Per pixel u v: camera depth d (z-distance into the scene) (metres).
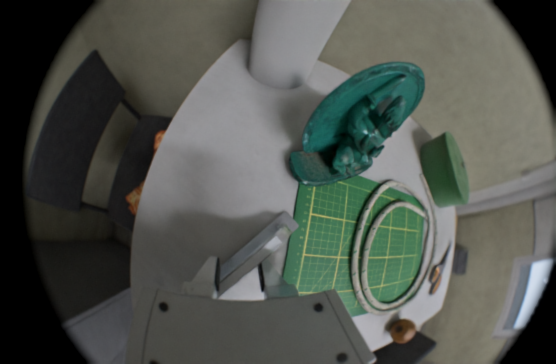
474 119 0.229
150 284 0.109
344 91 0.095
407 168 0.276
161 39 0.192
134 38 0.139
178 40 0.216
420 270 0.224
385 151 0.262
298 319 0.070
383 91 0.092
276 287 0.100
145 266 0.114
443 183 0.244
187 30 0.194
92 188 0.342
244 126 0.190
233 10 0.169
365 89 0.095
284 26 0.116
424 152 0.296
